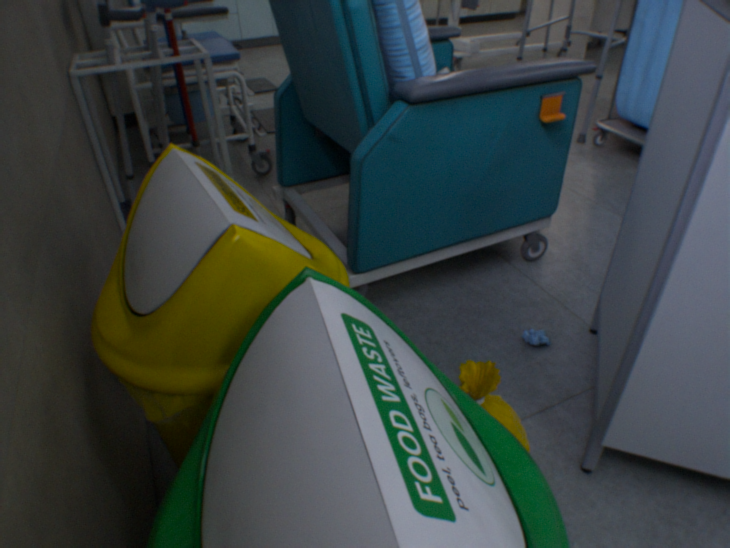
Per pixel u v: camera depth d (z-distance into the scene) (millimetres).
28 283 603
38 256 678
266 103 3341
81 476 593
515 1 5935
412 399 426
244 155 2575
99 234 1289
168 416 714
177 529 464
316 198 2139
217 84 2155
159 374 659
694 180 653
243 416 455
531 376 1270
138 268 721
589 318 1447
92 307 948
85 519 560
